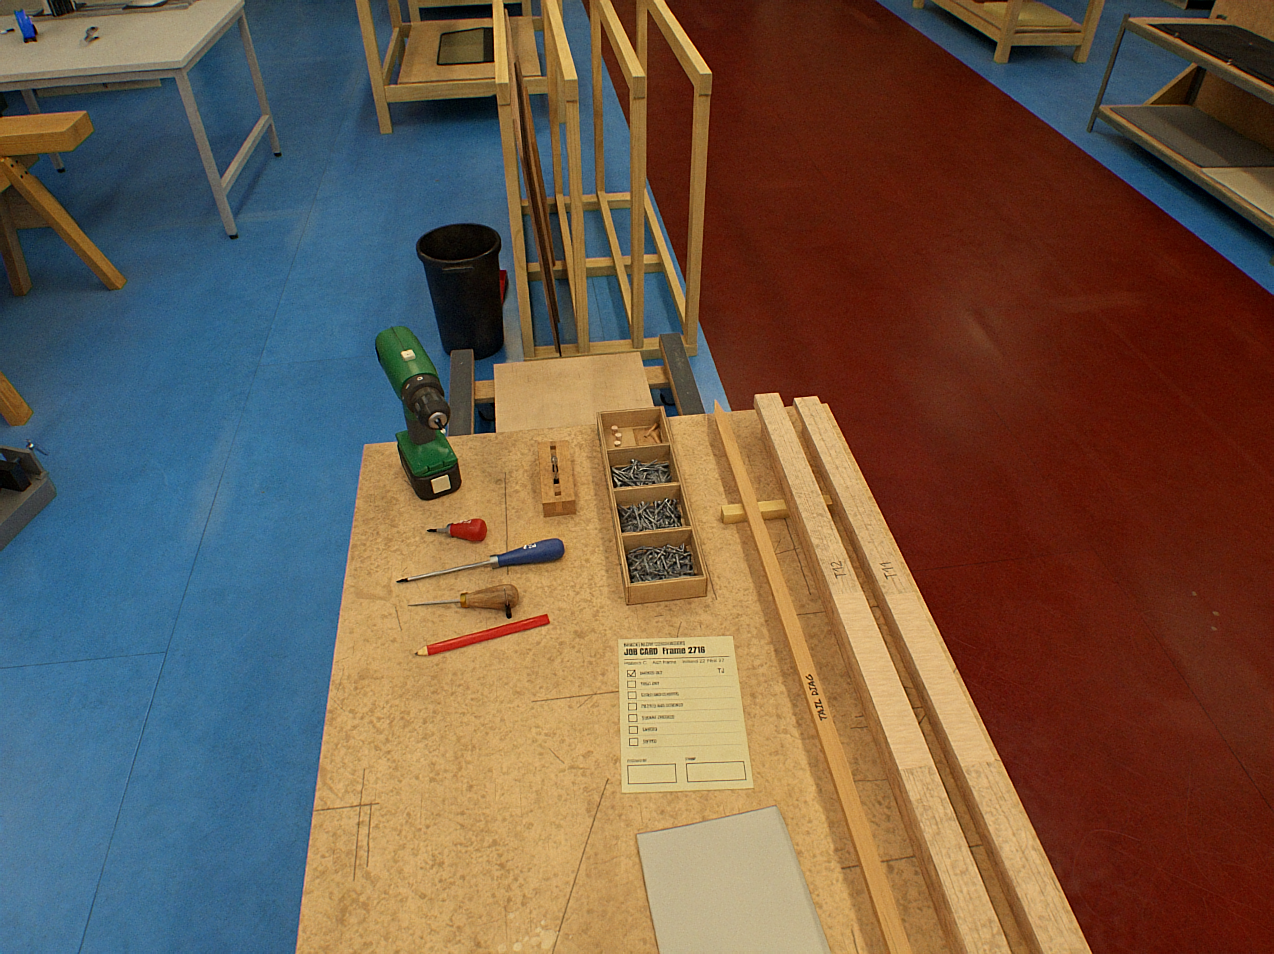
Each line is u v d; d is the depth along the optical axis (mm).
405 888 849
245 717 1889
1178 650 2024
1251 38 3974
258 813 1722
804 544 1154
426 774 942
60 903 1575
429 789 929
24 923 1544
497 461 1332
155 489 2442
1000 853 825
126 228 3694
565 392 2564
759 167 4145
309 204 3848
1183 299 3254
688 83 5087
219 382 2830
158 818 1709
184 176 4108
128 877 1617
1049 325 3101
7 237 3063
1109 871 1631
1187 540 2296
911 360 2927
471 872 862
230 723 1877
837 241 3573
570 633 1087
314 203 3855
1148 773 1786
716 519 1238
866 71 5297
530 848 881
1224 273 3416
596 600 1127
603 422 1370
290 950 1526
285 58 5538
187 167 4192
